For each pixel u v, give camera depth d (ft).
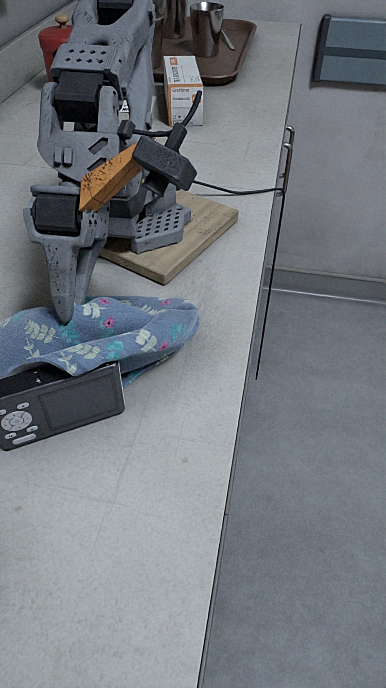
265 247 1.849
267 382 5.191
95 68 1.169
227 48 3.503
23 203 2.038
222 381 1.393
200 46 3.304
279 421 4.849
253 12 4.191
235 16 4.236
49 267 1.174
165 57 2.765
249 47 3.565
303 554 3.957
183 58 2.758
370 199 5.186
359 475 4.453
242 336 1.518
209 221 1.869
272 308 6.001
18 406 1.127
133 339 1.185
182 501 1.141
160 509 1.127
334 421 4.859
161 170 1.038
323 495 4.313
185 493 1.155
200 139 2.487
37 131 2.525
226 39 3.562
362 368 5.347
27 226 1.150
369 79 4.326
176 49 3.470
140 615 0.974
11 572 1.027
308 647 3.505
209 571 1.034
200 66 3.226
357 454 4.603
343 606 3.695
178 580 1.021
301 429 4.788
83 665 0.915
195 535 1.087
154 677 0.903
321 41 4.185
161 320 1.265
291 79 3.114
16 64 2.864
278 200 5.387
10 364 1.324
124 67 1.231
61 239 1.146
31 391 1.114
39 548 1.062
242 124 2.622
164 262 1.688
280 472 4.462
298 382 5.197
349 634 3.566
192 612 0.979
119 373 1.208
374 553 3.971
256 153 2.387
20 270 1.729
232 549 3.977
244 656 3.461
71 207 1.120
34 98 2.833
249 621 3.615
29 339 1.293
